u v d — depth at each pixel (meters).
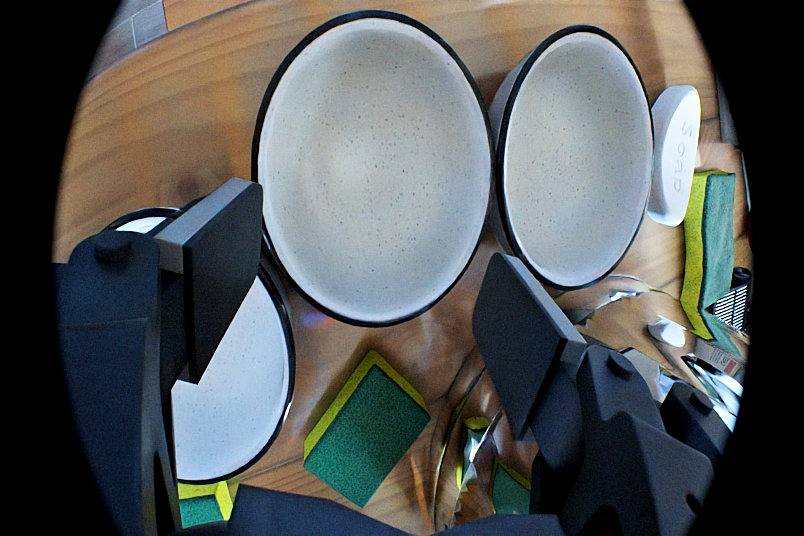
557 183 0.224
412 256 0.197
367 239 0.199
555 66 0.188
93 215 0.168
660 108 0.227
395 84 0.175
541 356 0.063
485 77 0.207
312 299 0.151
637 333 0.171
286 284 0.206
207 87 0.171
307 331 0.216
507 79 0.166
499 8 0.199
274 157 0.149
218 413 0.189
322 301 0.154
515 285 0.077
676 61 0.241
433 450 0.254
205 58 0.167
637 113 0.179
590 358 0.053
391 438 0.222
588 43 0.161
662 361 0.148
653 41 0.231
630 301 0.198
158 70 0.162
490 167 0.158
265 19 0.171
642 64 0.233
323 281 0.168
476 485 0.193
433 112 0.179
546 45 0.151
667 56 0.237
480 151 0.159
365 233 0.199
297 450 0.234
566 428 0.055
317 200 0.185
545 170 0.221
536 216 0.224
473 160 0.167
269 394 0.184
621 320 0.184
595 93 0.195
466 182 0.177
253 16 0.169
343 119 0.180
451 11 0.193
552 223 0.225
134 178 0.171
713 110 0.264
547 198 0.225
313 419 0.231
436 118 0.181
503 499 0.169
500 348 0.079
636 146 0.188
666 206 0.231
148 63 0.160
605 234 0.205
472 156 0.168
